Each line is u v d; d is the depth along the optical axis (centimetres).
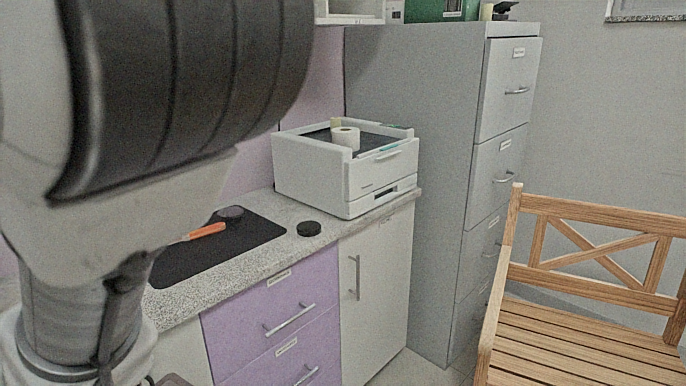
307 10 12.4
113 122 8.5
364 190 114.0
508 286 212.8
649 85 145.0
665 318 163.8
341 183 109.9
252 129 14.0
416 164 131.6
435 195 142.4
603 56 152.6
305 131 134.6
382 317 145.7
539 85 172.6
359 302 131.2
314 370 115.1
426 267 155.8
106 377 25.0
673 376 111.3
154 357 79.2
